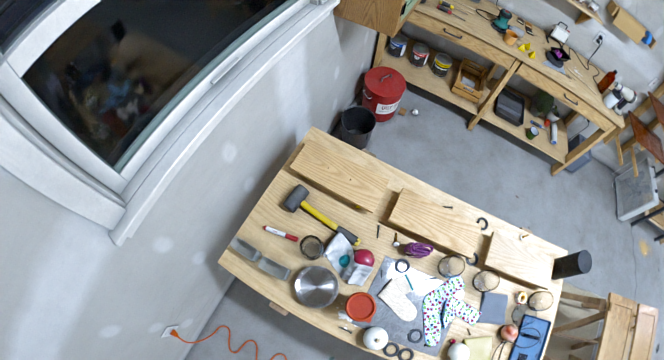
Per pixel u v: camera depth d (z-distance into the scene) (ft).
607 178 6.897
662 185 5.826
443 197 3.505
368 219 3.250
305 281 2.723
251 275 2.703
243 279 2.661
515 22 5.519
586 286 4.856
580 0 4.158
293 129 4.416
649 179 5.266
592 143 5.176
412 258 3.025
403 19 3.657
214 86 2.336
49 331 0.735
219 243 3.483
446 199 3.492
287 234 2.983
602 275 4.997
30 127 0.734
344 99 6.500
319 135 3.831
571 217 6.008
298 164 3.308
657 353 2.967
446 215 3.135
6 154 0.531
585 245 5.534
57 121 0.934
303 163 3.323
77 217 1.136
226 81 2.382
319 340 4.158
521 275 2.737
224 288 4.265
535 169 6.783
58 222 0.967
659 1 3.007
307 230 3.092
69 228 1.066
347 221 3.209
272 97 3.305
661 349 2.993
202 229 2.910
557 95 4.934
